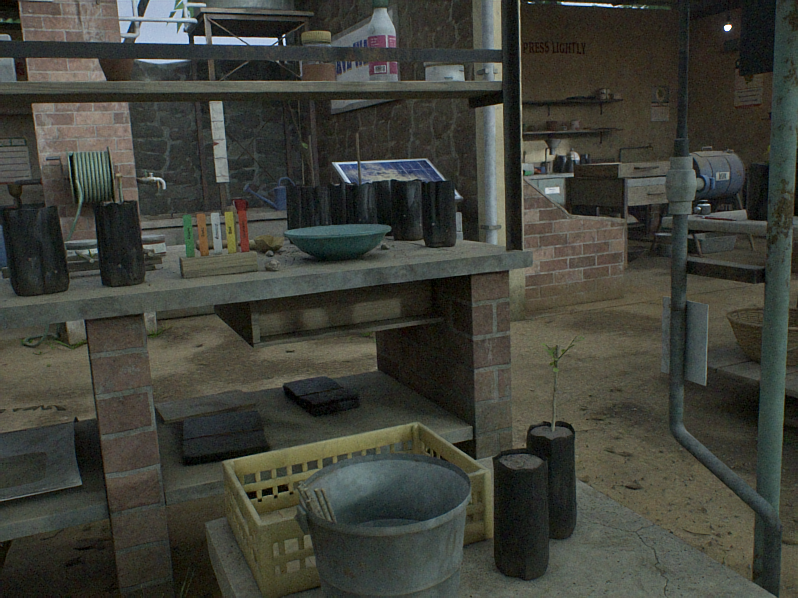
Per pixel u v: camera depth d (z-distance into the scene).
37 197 6.996
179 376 3.829
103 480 1.654
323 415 2.013
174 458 1.761
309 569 1.200
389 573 0.952
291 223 2.175
